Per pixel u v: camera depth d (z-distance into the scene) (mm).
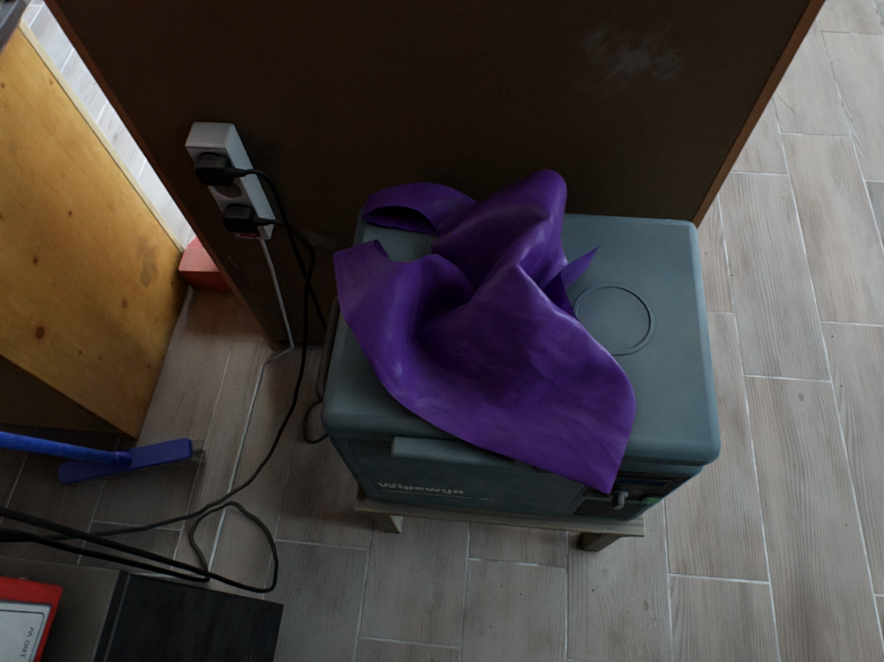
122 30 672
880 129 1701
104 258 1184
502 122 744
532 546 1226
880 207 1579
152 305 1368
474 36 641
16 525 1271
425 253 723
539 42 640
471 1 605
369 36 652
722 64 642
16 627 508
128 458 1224
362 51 670
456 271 643
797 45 613
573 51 645
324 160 834
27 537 617
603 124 731
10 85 920
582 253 717
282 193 907
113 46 693
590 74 669
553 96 701
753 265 1509
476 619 1169
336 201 912
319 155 826
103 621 572
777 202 1595
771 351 1404
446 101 722
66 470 1229
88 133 1109
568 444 606
